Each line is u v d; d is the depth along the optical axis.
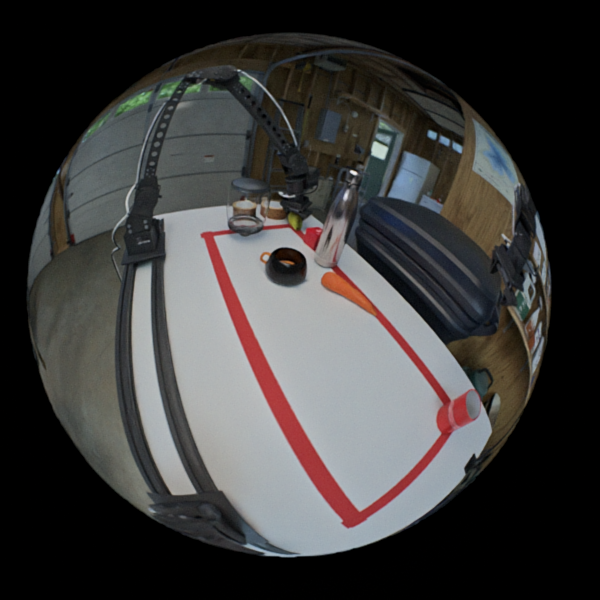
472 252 0.464
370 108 2.114
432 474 0.200
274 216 0.796
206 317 0.409
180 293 0.441
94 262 1.431
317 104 2.032
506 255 0.202
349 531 0.119
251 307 0.454
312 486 0.212
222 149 2.027
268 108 1.931
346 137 2.670
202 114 1.533
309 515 0.166
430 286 0.537
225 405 0.292
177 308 0.409
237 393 0.311
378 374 0.382
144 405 0.248
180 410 0.242
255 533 0.105
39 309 0.665
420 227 0.544
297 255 0.556
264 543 0.080
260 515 0.158
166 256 0.526
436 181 3.543
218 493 0.159
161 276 0.427
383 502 0.174
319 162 2.970
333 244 0.550
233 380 0.327
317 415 0.306
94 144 0.791
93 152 0.897
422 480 0.195
